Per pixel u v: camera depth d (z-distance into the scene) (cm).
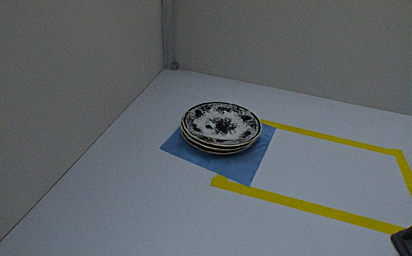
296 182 72.4
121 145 78.7
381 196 70.7
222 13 100.8
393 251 58.8
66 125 65.4
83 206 61.8
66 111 64.3
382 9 85.9
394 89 99.6
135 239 56.5
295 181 72.7
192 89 106.8
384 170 78.6
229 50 108.9
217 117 87.7
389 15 86.3
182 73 116.9
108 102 81.6
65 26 57.9
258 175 73.5
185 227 59.6
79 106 68.6
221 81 113.8
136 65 93.7
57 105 60.9
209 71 117.3
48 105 58.3
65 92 62.5
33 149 57.0
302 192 69.9
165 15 105.0
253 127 82.0
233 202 65.9
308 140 87.0
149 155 76.4
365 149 85.5
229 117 88.2
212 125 83.5
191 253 55.1
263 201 66.7
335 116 99.3
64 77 61.1
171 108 95.4
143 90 103.6
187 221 60.8
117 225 58.7
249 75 113.1
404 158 83.4
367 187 72.9
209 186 69.2
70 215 59.8
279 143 84.7
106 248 54.6
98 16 67.8
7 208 54.0
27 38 49.6
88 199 63.4
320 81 105.9
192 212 62.8
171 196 65.9
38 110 55.9
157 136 83.1
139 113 91.7
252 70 111.3
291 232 60.5
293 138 87.2
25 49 49.7
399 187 73.7
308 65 103.4
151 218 60.7
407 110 103.0
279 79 110.3
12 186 53.9
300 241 59.0
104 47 73.2
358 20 89.6
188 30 108.7
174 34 111.4
